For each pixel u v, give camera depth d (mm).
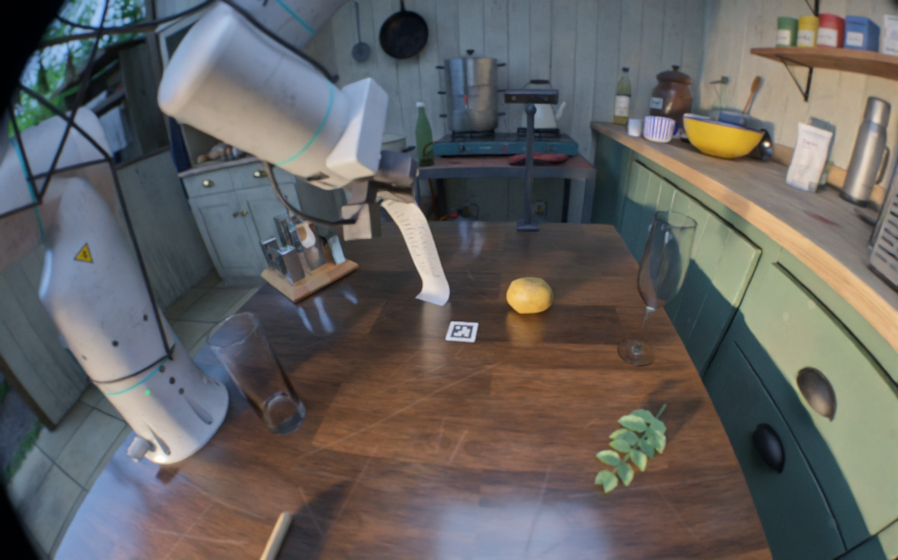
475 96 1375
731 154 830
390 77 1604
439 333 527
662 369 443
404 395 425
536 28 1413
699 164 752
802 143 587
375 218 374
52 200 160
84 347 218
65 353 1072
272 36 180
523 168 1307
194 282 2117
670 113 1340
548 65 1520
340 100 267
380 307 591
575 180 1877
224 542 248
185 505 272
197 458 326
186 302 1916
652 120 1011
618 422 377
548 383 435
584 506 296
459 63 1294
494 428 380
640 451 329
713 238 675
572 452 349
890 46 324
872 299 257
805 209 491
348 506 299
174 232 1894
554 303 586
